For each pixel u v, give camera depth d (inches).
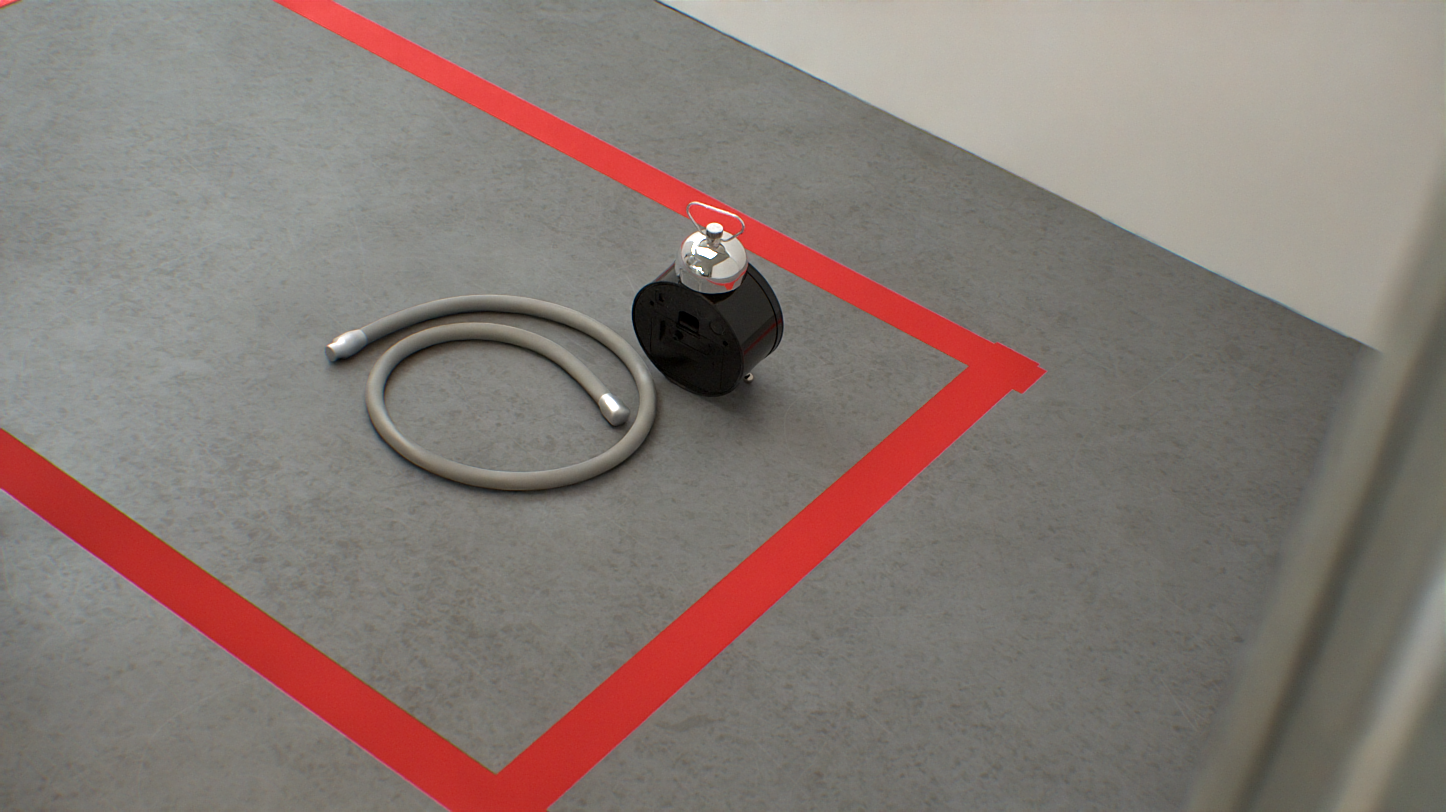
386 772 53.00
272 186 70.96
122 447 60.57
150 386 62.68
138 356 63.62
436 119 75.24
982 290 71.73
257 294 66.56
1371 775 13.59
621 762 54.22
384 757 53.34
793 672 57.36
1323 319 72.72
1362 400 12.43
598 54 79.95
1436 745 15.75
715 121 77.50
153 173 70.64
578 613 57.98
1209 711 58.27
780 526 61.64
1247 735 14.03
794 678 57.20
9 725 52.59
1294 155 70.64
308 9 79.67
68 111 72.70
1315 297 72.52
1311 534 13.04
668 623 58.13
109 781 51.70
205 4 79.02
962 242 73.71
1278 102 70.13
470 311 67.12
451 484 61.18
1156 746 57.04
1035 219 75.38
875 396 66.71
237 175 71.17
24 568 56.59
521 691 55.59
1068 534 63.00
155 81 74.75
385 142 73.76
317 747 53.32
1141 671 59.09
